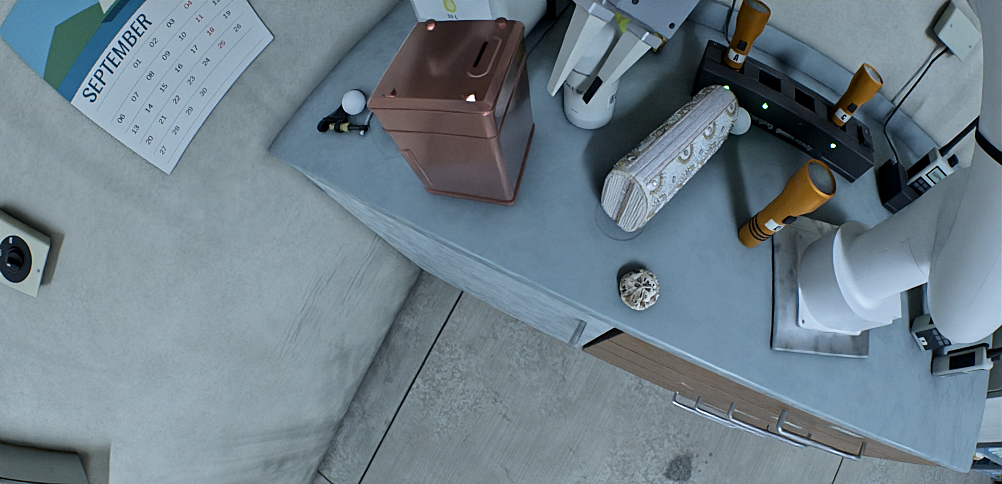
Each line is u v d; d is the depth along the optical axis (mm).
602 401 1130
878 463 760
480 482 1076
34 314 142
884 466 739
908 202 300
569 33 266
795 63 454
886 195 341
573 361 1193
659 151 309
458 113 264
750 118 421
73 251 218
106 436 272
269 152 542
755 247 369
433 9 461
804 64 442
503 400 1175
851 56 359
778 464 917
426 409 1193
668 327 355
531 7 479
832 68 402
